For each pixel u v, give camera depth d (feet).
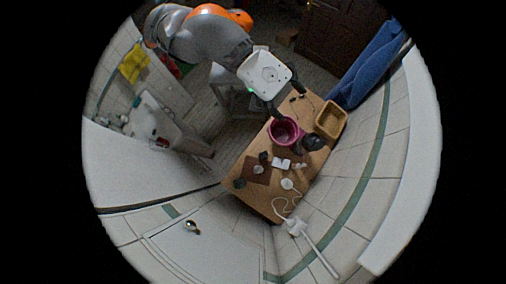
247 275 0.724
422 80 0.186
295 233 1.356
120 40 0.902
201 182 2.215
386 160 0.835
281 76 0.949
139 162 1.090
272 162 2.291
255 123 5.452
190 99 5.180
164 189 1.152
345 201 1.101
